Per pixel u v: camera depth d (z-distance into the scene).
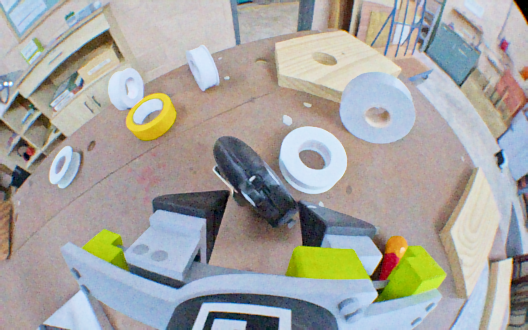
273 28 1.944
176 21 1.092
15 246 0.147
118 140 0.200
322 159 0.166
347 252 0.051
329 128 0.179
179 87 0.227
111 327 0.109
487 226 0.084
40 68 0.499
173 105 0.212
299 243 0.138
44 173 0.200
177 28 1.152
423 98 0.197
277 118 0.189
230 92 0.212
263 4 2.507
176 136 0.191
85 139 0.212
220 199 0.100
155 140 0.192
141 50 1.157
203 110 0.203
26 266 0.133
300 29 1.755
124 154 0.189
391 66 0.202
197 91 0.219
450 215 0.122
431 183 0.142
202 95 0.214
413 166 0.153
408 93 0.104
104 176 0.180
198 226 0.069
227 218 0.151
